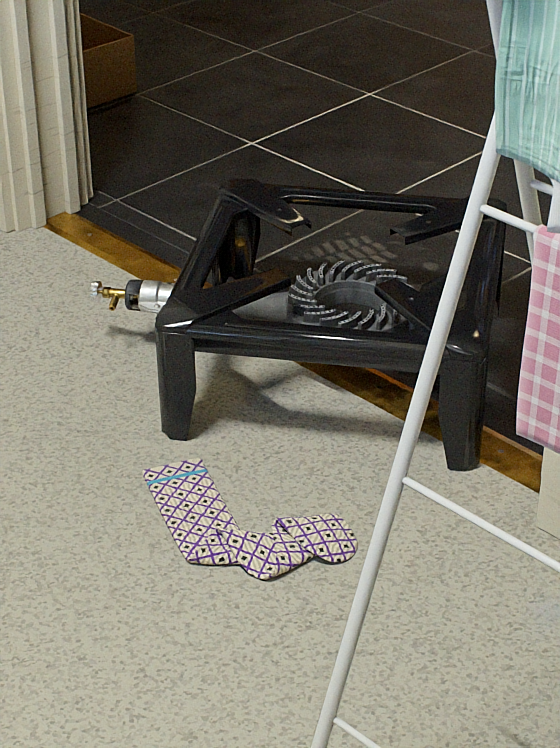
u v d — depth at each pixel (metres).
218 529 1.707
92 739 1.475
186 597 1.647
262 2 3.215
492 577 1.673
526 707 1.509
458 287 1.199
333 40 3.029
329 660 1.566
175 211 2.409
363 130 2.666
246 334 1.788
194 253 1.946
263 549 1.695
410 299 1.942
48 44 2.248
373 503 1.784
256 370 2.023
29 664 1.561
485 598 1.645
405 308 1.811
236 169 2.536
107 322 2.126
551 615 1.622
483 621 1.614
